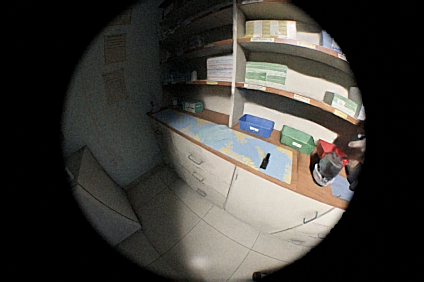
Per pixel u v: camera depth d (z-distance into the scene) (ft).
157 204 2.893
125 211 1.779
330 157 0.646
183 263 1.236
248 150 1.450
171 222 2.399
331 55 0.465
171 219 2.494
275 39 0.843
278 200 1.102
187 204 3.066
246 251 1.572
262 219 1.569
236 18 0.933
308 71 1.102
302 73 1.200
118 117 2.327
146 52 2.205
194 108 2.746
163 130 2.596
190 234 2.123
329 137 1.224
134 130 2.936
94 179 1.251
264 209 1.384
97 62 1.148
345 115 0.602
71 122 0.997
